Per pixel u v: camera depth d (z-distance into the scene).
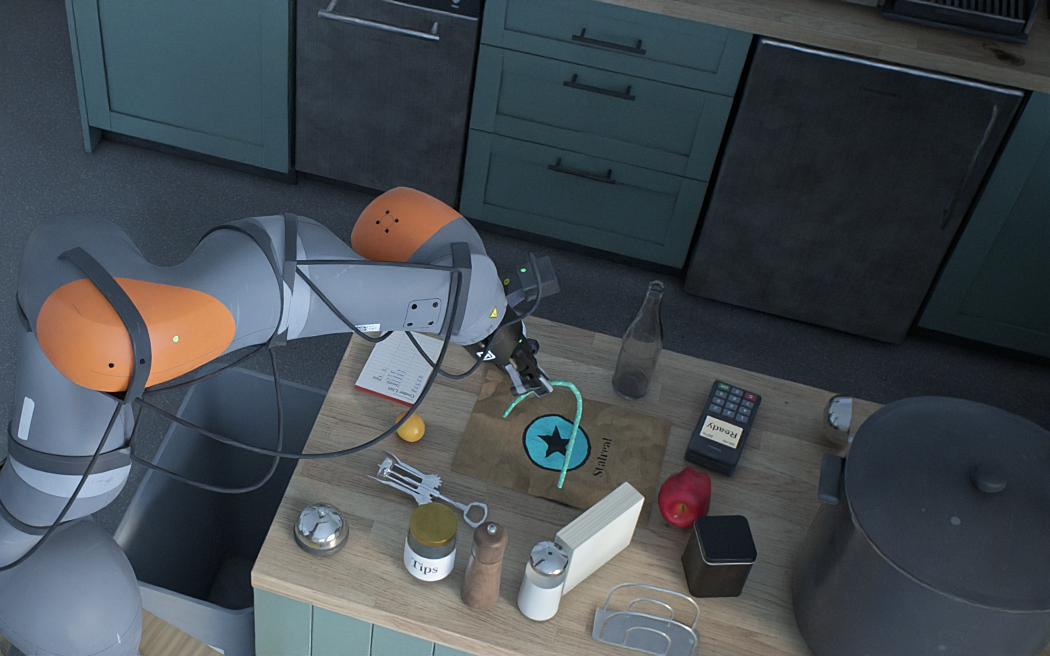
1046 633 1.814
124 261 1.411
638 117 3.377
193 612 2.449
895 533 1.806
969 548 1.783
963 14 2.970
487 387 2.360
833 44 3.030
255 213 3.930
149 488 2.590
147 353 1.377
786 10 3.064
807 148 3.245
